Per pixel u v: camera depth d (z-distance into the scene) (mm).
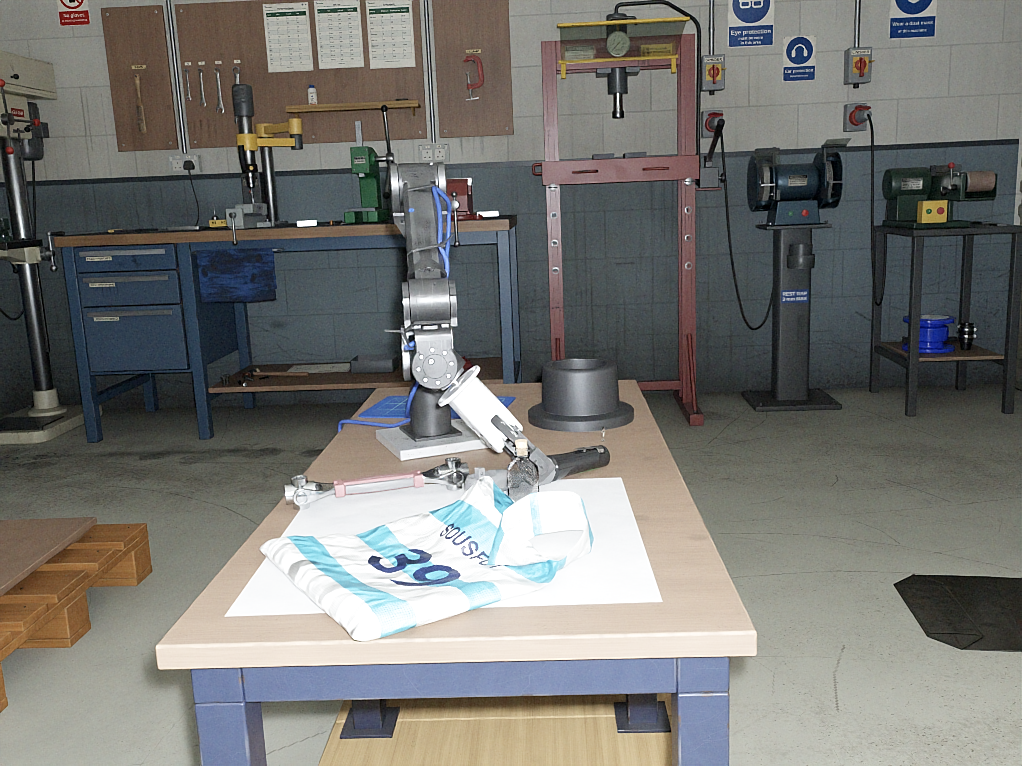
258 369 4367
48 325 4742
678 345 4610
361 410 1829
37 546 2323
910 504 2946
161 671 2084
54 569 2355
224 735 928
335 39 4381
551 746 1556
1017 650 2018
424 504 1255
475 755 1540
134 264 3968
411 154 4492
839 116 4366
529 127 4442
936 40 4282
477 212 4315
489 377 4090
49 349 4485
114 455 3920
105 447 4057
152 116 4491
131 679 2054
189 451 3933
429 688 911
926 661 1993
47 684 2049
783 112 4374
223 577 1039
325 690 915
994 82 4306
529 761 1518
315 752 1754
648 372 4643
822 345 4576
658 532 1120
